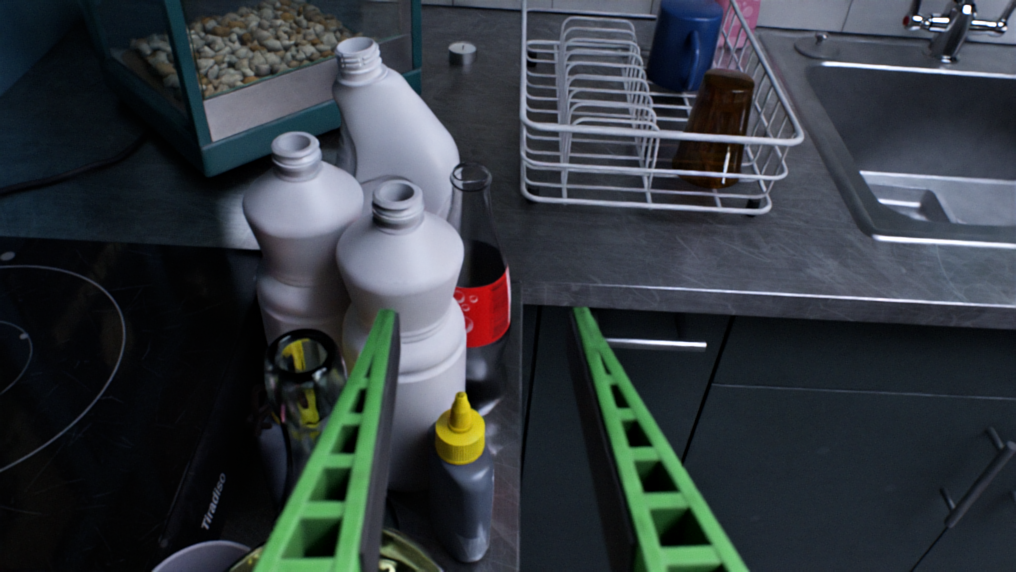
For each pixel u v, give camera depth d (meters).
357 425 0.150
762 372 0.848
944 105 1.130
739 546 1.095
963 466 0.961
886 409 0.888
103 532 0.430
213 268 0.600
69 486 0.450
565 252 0.742
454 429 0.433
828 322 0.795
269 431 0.453
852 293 0.723
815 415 0.896
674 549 0.122
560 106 0.894
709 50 0.927
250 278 0.594
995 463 0.887
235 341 0.545
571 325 0.190
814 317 0.735
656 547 0.122
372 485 0.135
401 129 0.497
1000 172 1.198
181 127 0.776
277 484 0.472
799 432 0.918
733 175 0.739
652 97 0.987
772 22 1.172
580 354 0.177
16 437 0.473
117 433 0.480
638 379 0.858
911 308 0.725
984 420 0.899
